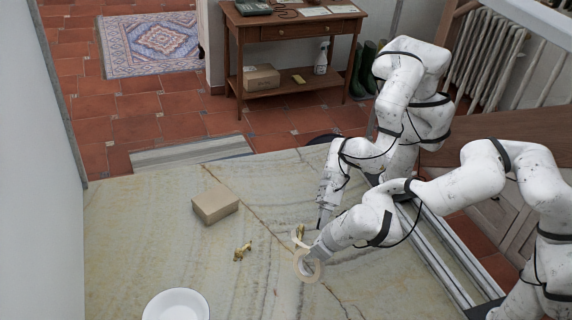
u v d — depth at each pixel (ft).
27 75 3.358
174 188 5.315
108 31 13.834
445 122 4.490
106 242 4.603
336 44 11.912
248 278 4.408
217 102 11.177
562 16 1.396
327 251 3.530
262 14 9.383
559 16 1.393
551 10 1.433
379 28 12.126
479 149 3.049
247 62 11.206
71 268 3.746
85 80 11.479
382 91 3.891
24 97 3.152
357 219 3.213
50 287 2.957
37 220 2.932
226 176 5.561
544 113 6.648
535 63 6.673
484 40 11.092
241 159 5.846
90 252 4.487
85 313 3.964
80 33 13.608
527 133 7.003
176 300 4.092
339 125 10.827
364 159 3.753
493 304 4.225
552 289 3.070
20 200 2.628
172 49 13.220
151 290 4.208
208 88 11.447
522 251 7.586
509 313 3.774
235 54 10.930
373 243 3.347
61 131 4.421
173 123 10.315
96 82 11.446
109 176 8.750
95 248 4.531
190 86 11.675
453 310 4.313
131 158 9.199
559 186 2.755
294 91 10.741
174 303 4.088
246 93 10.451
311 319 4.113
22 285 2.386
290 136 10.302
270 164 5.816
